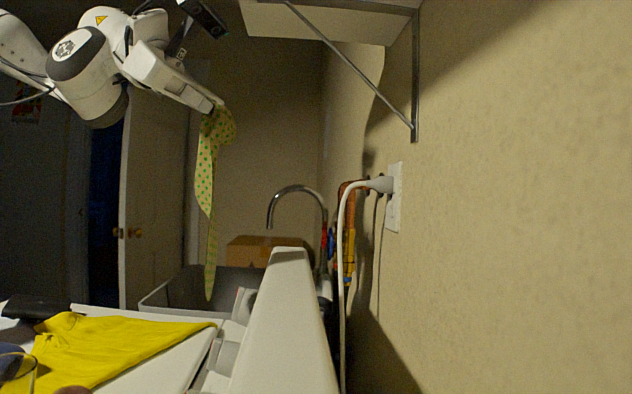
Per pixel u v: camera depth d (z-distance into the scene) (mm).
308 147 2590
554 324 192
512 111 253
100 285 3471
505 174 262
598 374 152
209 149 501
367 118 825
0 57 468
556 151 202
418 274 443
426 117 442
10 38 497
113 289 3431
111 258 3479
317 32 469
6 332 459
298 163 2587
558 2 193
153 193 1989
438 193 396
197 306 1417
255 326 288
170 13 2498
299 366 222
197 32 514
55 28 2427
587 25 171
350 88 1114
